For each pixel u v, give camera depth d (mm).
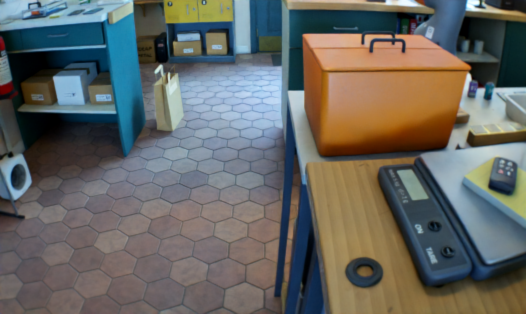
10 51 2102
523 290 257
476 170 421
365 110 611
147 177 2080
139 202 1863
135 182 2035
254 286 1319
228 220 1712
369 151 645
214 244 1561
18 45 2061
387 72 579
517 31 1699
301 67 1948
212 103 3023
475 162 457
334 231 424
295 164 2133
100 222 1706
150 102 3099
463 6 994
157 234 1631
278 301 1232
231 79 3520
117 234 1627
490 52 1917
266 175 2050
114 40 2115
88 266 1419
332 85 596
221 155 2278
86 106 2281
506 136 607
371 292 324
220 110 2891
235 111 2864
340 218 445
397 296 311
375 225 423
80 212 1774
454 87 579
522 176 383
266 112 2816
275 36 4199
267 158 2216
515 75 1801
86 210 1791
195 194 1919
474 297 277
